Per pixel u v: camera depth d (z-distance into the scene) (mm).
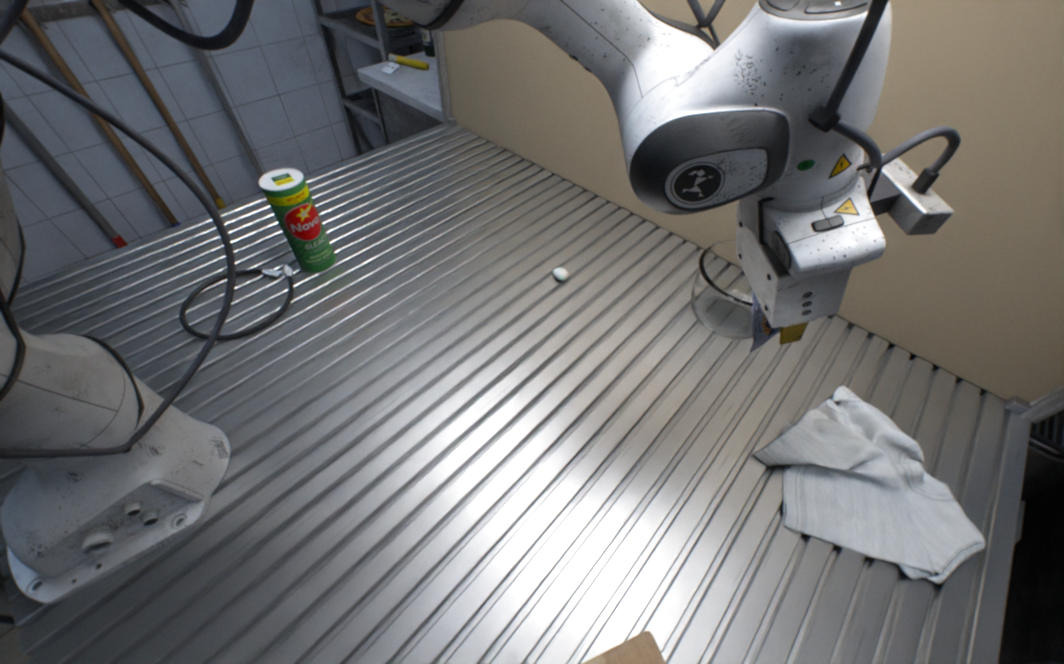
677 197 328
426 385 661
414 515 545
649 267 860
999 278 607
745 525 541
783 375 697
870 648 463
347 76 2225
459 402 641
